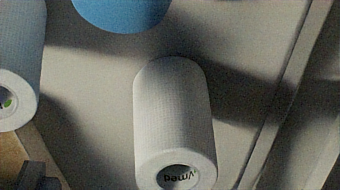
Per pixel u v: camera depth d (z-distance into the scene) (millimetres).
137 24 367
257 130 492
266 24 434
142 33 433
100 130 483
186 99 419
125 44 438
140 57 445
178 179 418
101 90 461
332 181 524
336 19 459
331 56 479
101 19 365
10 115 367
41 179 246
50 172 484
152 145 397
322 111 511
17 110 366
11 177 466
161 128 403
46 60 442
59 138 486
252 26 434
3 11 377
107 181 517
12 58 354
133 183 519
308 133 525
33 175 240
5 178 467
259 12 427
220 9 425
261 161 515
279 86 469
